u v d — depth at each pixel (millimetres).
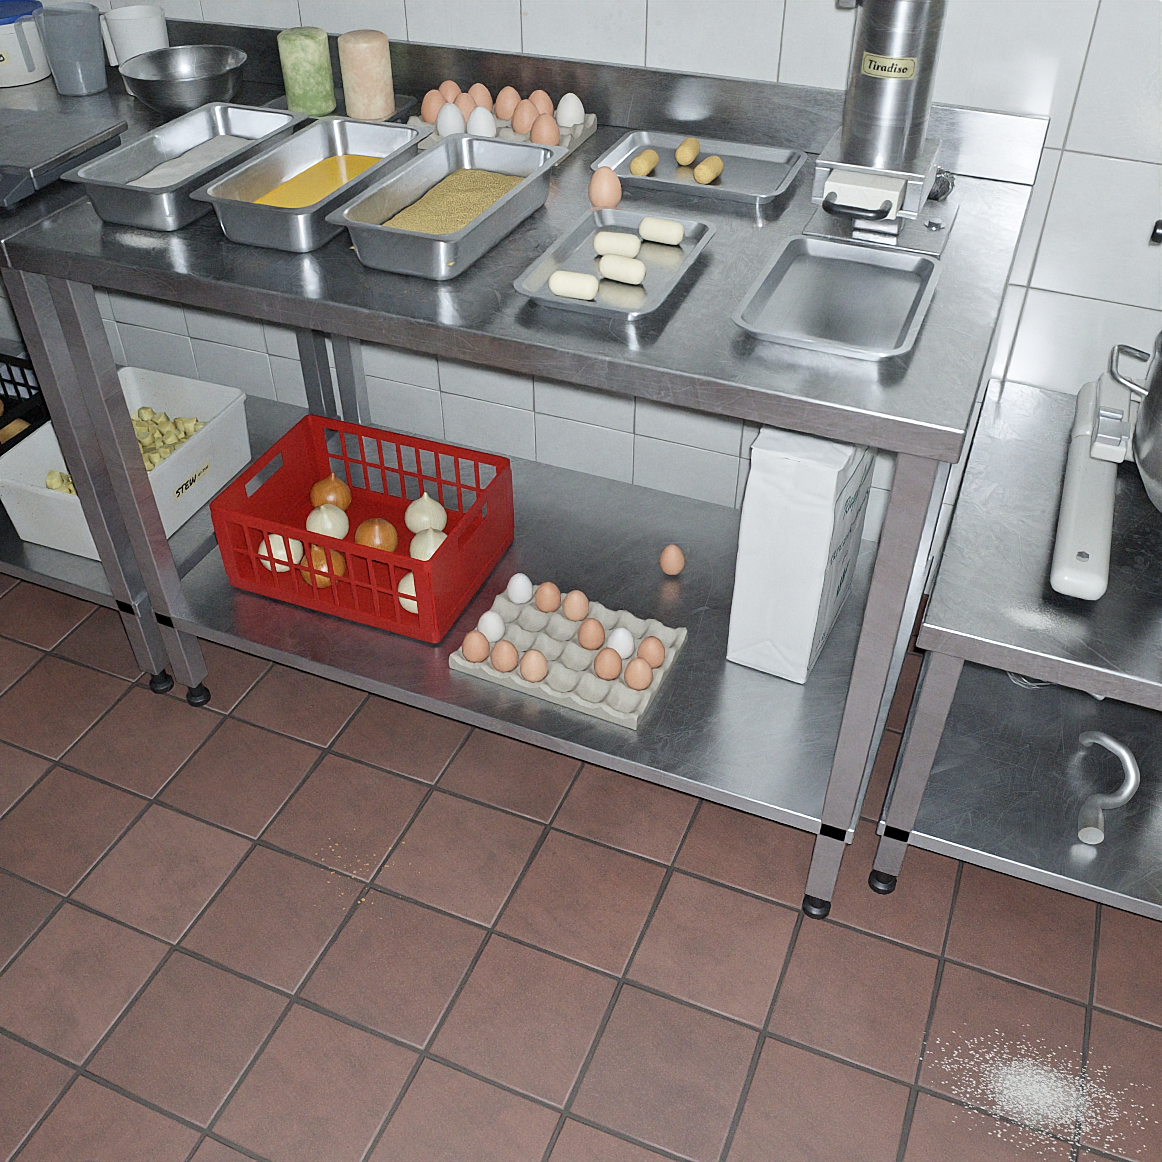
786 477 1504
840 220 1407
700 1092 1452
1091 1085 1451
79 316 1491
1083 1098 1436
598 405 2076
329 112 1766
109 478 1739
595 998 1555
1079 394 1616
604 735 1635
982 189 1521
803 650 1666
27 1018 1531
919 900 1672
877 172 1211
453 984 1573
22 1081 1461
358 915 1659
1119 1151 1384
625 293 1269
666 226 1353
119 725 1952
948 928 1638
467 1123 1423
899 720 1951
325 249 1377
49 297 1537
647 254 1349
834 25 1526
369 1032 1521
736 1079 1465
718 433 2010
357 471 2153
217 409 2151
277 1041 1509
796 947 1615
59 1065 1479
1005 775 1648
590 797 1827
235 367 2389
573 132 1644
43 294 1526
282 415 2310
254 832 1776
